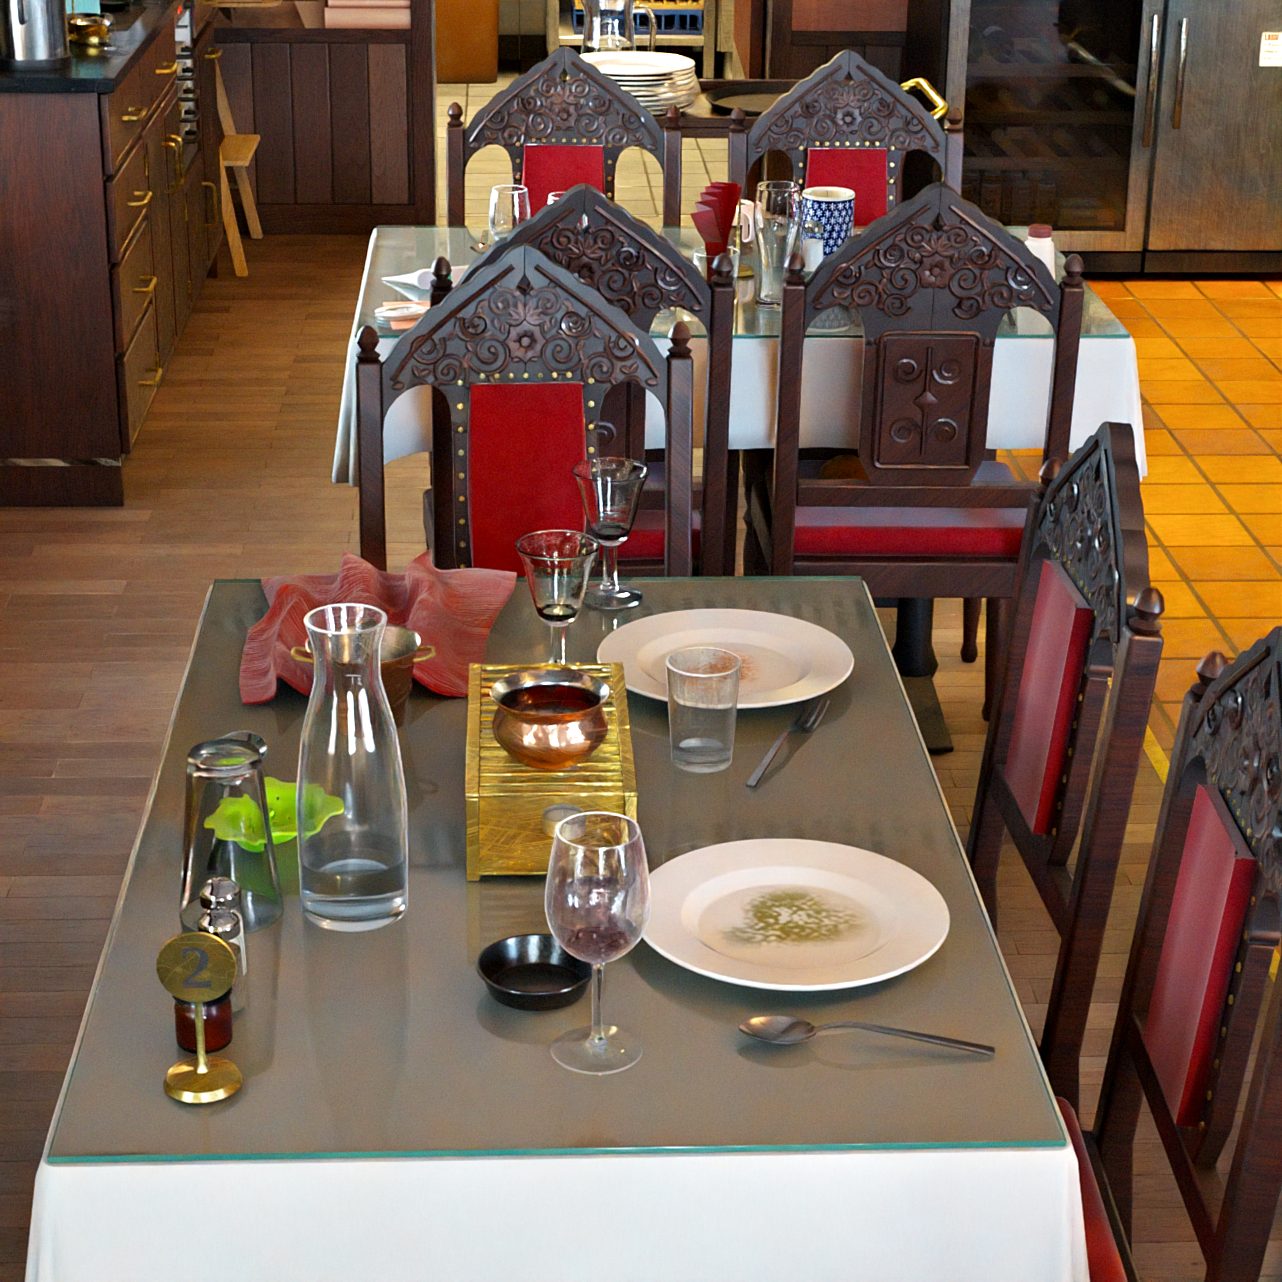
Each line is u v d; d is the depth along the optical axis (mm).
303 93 7726
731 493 5059
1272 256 7446
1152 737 4469
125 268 5440
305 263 7541
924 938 2171
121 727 4456
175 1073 1980
